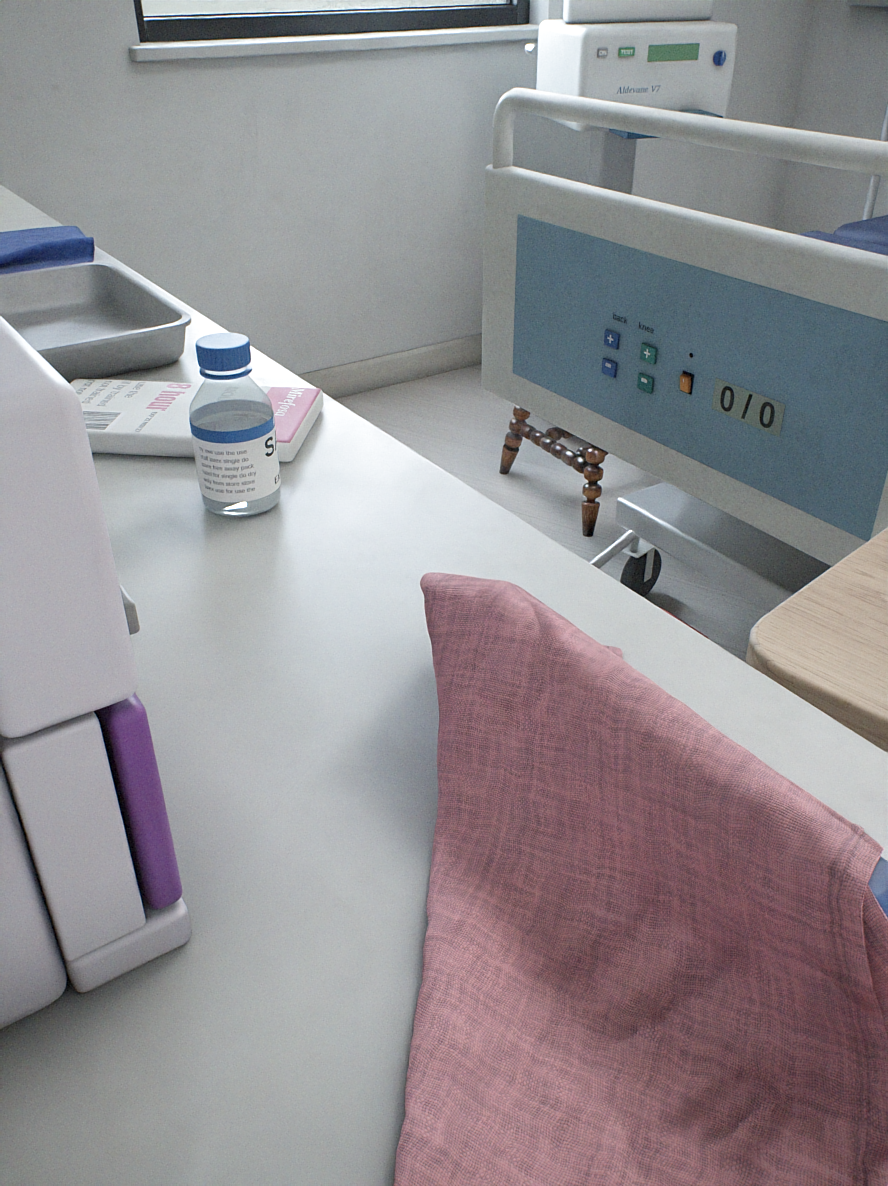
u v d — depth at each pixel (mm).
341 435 710
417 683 469
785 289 1264
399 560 564
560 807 363
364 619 514
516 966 333
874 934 274
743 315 1328
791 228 3909
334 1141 290
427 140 2969
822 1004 298
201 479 600
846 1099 296
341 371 3132
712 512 1964
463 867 366
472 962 329
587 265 1546
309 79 2699
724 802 307
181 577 549
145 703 457
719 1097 297
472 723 383
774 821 295
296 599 530
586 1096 298
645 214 1419
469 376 3328
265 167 2735
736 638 2055
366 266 3037
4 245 1154
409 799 405
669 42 2412
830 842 285
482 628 390
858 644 571
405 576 549
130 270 1075
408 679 471
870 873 277
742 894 307
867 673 549
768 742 433
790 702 456
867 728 525
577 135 3257
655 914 339
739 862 304
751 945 312
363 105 2814
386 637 500
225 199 2713
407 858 378
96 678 278
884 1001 282
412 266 3126
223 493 595
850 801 403
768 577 1760
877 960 277
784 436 1331
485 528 595
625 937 340
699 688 465
